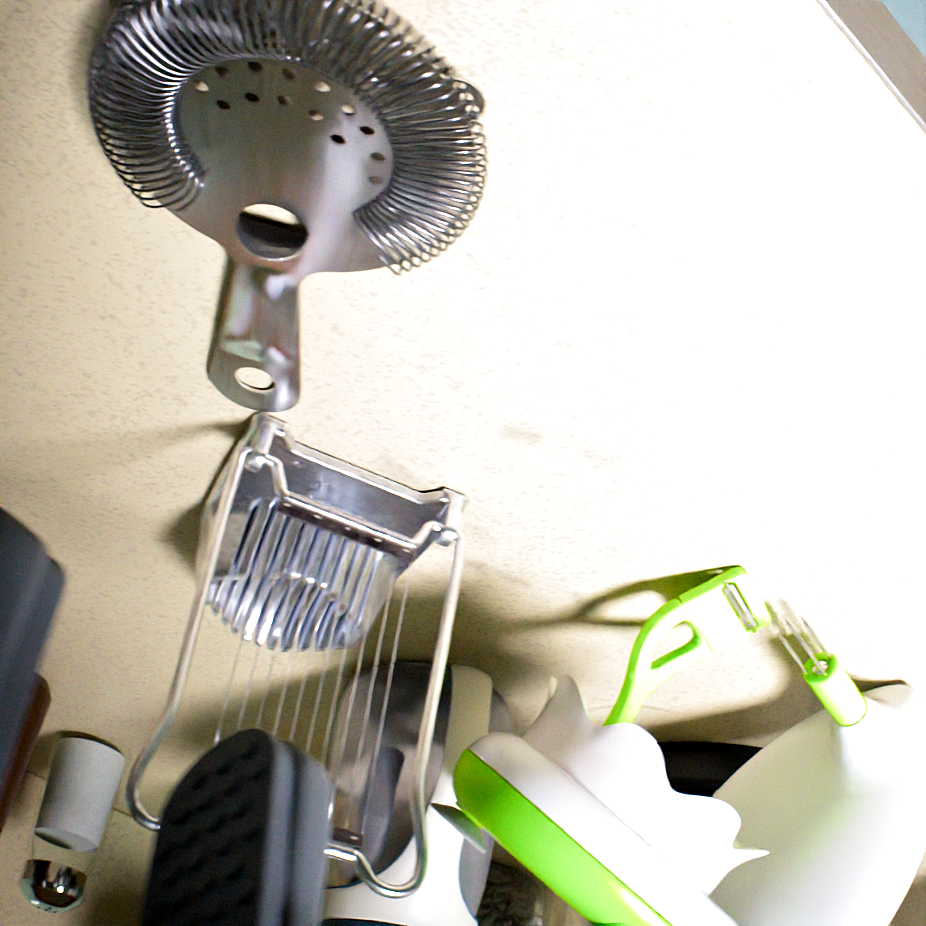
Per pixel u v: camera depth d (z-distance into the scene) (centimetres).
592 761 37.0
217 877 12.2
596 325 34.2
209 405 37.5
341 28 25.7
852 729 46.2
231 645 49.7
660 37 27.1
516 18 26.8
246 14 25.6
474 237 31.8
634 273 32.6
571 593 45.1
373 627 47.8
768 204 30.7
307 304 33.9
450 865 44.1
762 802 47.6
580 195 30.6
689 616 43.2
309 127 28.0
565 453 38.6
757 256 32.0
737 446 38.1
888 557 42.6
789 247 31.7
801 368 35.3
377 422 37.8
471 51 27.5
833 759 47.3
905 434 37.4
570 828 34.9
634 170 30.0
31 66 27.8
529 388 36.3
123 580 46.1
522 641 48.0
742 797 48.2
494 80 28.1
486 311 33.9
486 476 39.7
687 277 32.7
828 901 43.5
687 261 32.2
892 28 30.2
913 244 31.5
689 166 29.8
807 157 29.5
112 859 65.0
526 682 50.7
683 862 36.7
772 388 36.0
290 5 25.2
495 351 35.1
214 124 28.0
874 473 38.9
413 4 26.5
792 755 48.6
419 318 34.2
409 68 25.9
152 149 28.0
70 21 26.8
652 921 35.0
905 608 45.2
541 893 70.7
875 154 29.4
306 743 57.0
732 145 29.3
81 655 51.5
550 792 35.5
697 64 27.6
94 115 27.4
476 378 36.1
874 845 44.5
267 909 11.6
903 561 42.7
